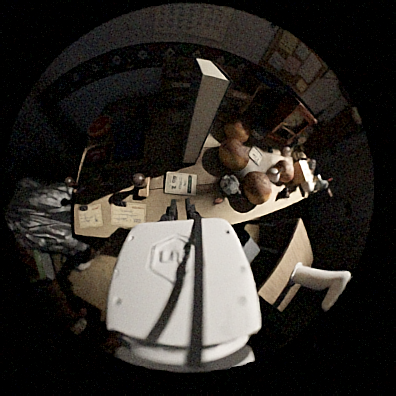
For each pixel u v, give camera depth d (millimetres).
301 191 379
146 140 303
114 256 772
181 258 58
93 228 217
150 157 298
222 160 302
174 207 145
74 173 528
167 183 279
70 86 138
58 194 219
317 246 918
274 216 1143
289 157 426
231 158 277
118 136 268
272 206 318
